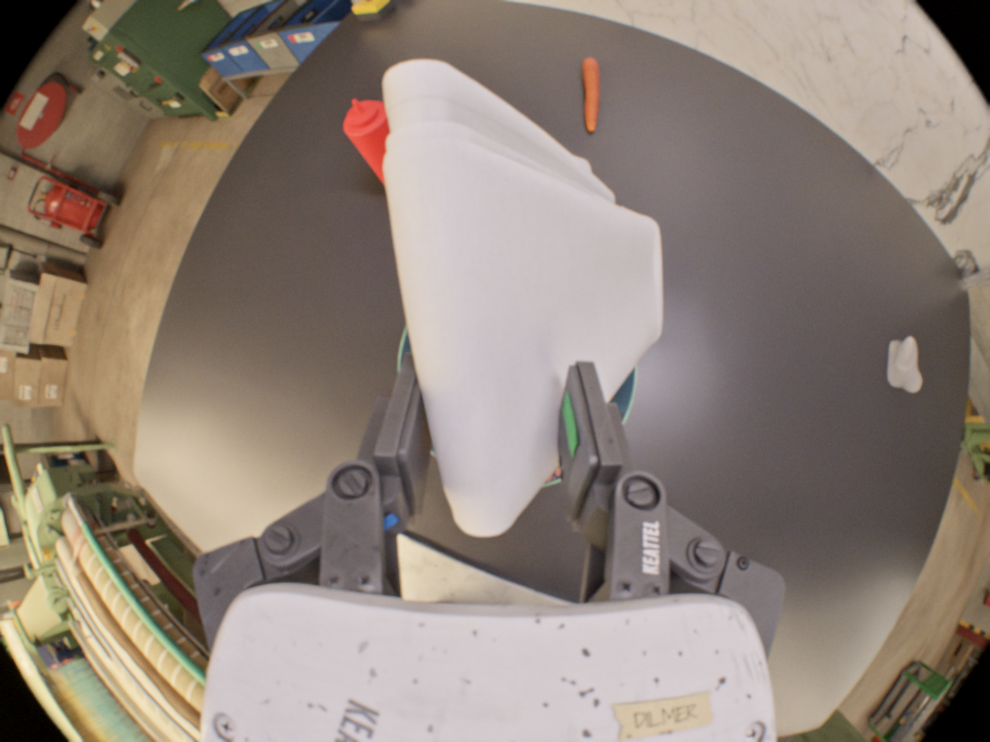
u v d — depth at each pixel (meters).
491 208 0.085
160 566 0.885
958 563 0.787
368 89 0.523
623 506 0.073
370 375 0.484
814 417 0.411
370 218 0.500
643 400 0.445
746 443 0.424
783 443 0.416
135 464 0.543
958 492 0.903
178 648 0.537
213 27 1.037
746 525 0.416
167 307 0.547
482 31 0.508
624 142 0.466
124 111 1.461
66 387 1.767
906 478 0.368
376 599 0.052
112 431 1.593
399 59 0.522
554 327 0.121
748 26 0.329
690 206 0.450
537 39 0.494
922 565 0.328
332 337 0.494
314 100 0.537
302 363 0.498
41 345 1.490
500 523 0.105
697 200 0.449
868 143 0.366
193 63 1.125
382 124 0.341
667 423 0.439
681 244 0.449
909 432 0.374
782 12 0.245
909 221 0.385
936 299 0.368
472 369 0.089
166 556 1.128
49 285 1.279
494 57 0.500
